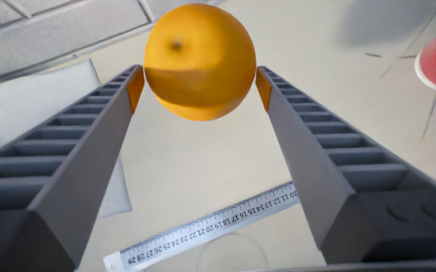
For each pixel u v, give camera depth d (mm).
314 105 103
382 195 59
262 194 265
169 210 266
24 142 72
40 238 53
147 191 271
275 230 259
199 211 265
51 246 57
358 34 304
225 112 148
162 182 272
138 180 274
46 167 67
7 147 69
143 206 268
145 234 262
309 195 81
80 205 70
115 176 274
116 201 268
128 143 283
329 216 69
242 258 254
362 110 284
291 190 265
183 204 267
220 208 265
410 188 70
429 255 56
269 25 310
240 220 260
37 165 66
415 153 272
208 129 284
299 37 305
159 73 126
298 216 261
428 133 276
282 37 306
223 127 284
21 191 60
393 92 287
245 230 260
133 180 274
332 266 54
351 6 312
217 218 261
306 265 251
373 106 284
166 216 265
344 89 289
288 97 110
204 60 119
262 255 254
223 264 254
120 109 106
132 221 265
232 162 275
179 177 273
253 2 317
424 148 273
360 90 289
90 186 76
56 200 59
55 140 73
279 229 259
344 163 78
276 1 316
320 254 253
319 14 311
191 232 259
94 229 264
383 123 280
